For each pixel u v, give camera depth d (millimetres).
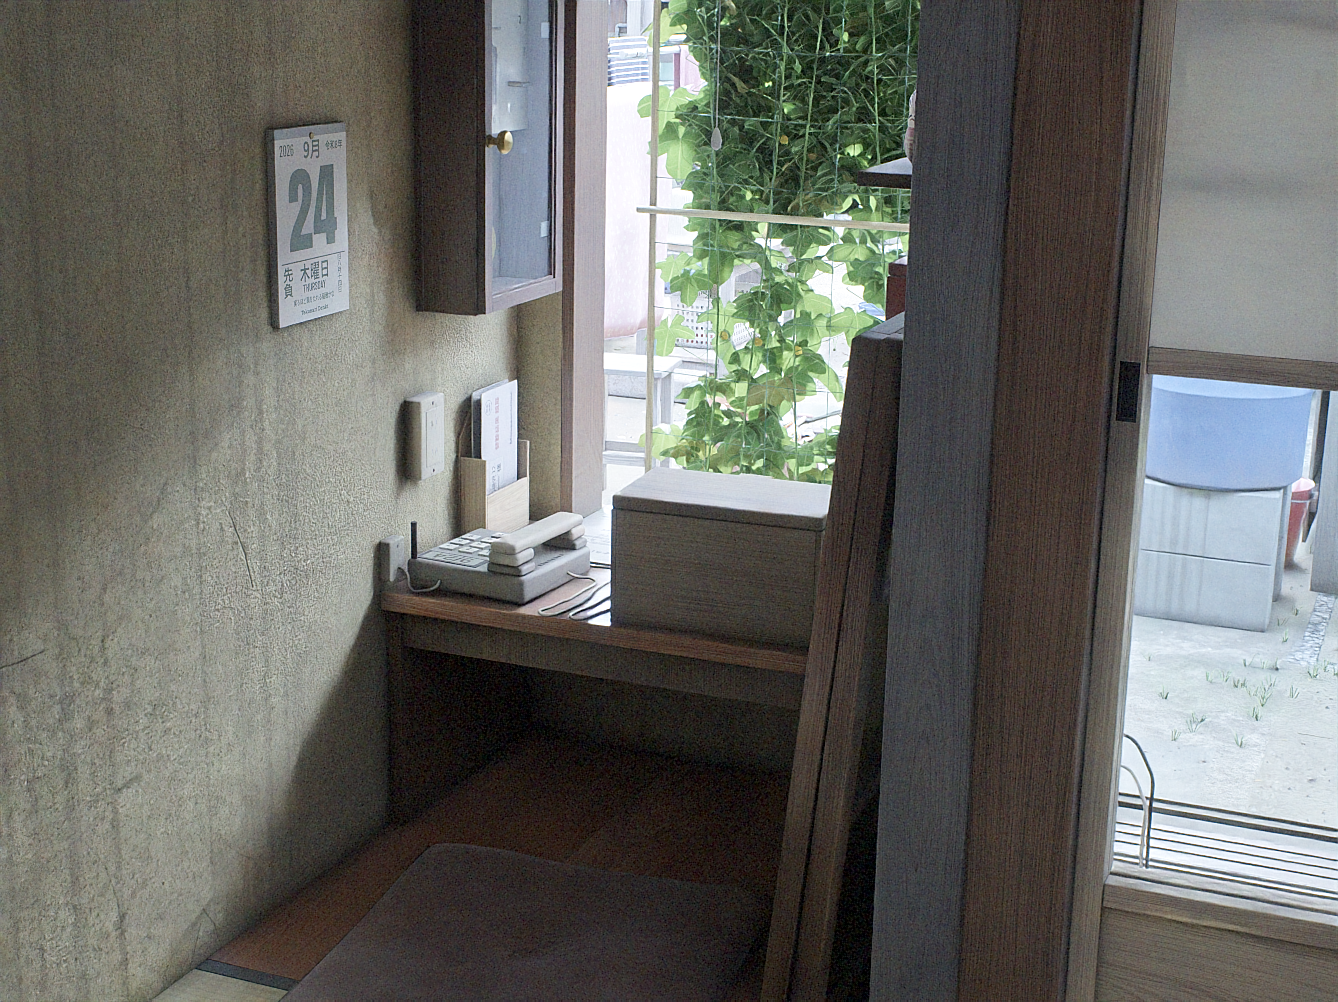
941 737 2167
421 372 2984
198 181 2418
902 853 2216
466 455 3139
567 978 2467
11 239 2124
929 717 2167
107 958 2430
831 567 2187
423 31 2837
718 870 2918
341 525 2821
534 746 3363
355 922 2737
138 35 2280
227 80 2448
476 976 2480
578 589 2969
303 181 2607
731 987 2585
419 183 2895
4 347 2134
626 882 2759
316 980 2477
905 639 2157
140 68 2291
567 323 3225
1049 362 2024
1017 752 2133
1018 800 2145
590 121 3189
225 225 2480
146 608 2421
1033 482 2058
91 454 2290
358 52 2718
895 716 2182
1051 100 1963
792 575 2717
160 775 2487
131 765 2429
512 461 3222
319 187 2644
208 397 2489
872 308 9102
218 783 2609
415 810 3073
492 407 3134
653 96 4285
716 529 2738
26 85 2118
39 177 2154
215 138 2439
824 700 2226
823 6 4122
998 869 2172
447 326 3043
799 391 4438
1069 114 1960
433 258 2914
